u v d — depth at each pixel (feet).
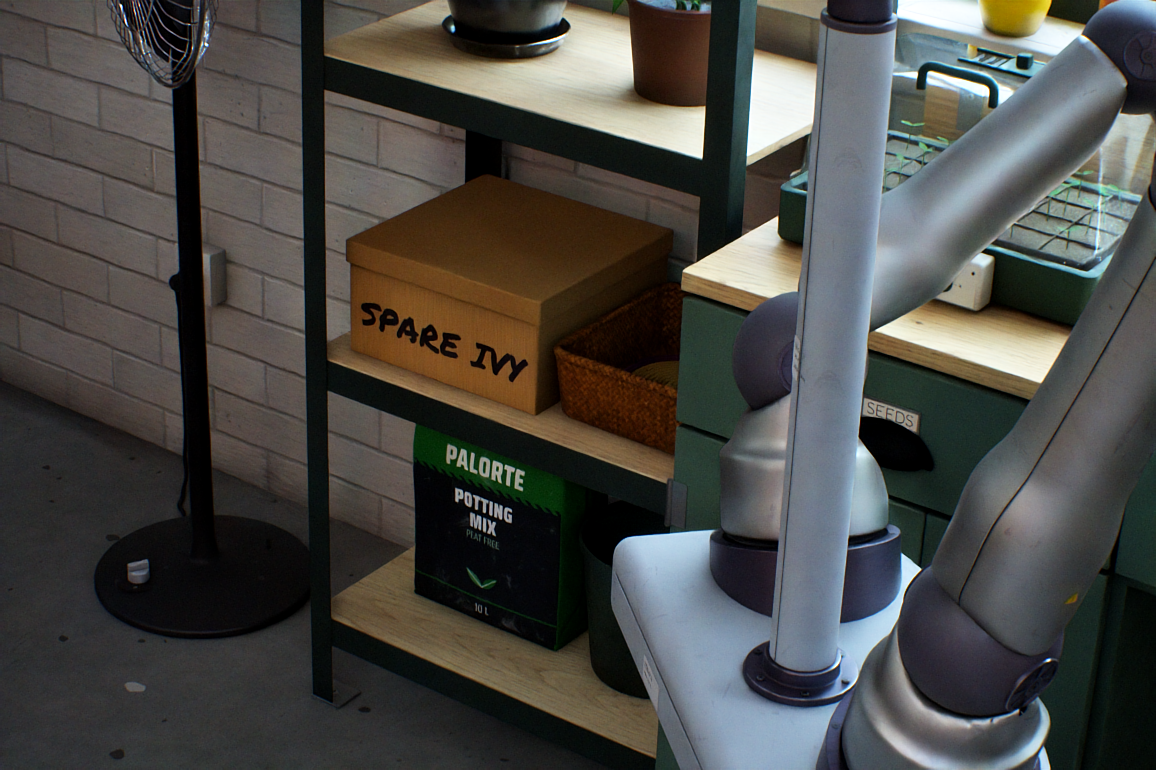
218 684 10.715
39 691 10.599
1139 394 4.704
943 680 5.161
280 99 11.281
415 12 9.760
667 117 8.744
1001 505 4.919
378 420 11.657
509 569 10.173
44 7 12.033
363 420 11.718
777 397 6.360
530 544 10.060
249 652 10.960
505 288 9.320
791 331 6.330
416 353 9.707
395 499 11.783
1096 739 7.734
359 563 11.707
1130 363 4.676
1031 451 4.873
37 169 12.506
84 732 10.333
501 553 10.165
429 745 10.359
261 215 11.632
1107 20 6.305
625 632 6.609
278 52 11.182
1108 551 4.977
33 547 11.718
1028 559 4.913
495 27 9.210
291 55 11.139
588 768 10.250
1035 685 5.187
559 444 9.260
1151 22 6.259
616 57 9.331
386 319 9.739
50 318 12.877
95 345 12.730
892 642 5.388
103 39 11.856
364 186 11.161
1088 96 6.276
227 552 11.500
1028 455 4.879
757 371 6.364
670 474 9.062
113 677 10.727
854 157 5.381
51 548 11.717
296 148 11.333
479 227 9.855
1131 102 6.322
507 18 9.177
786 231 8.189
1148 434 4.777
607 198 10.346
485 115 8.892
